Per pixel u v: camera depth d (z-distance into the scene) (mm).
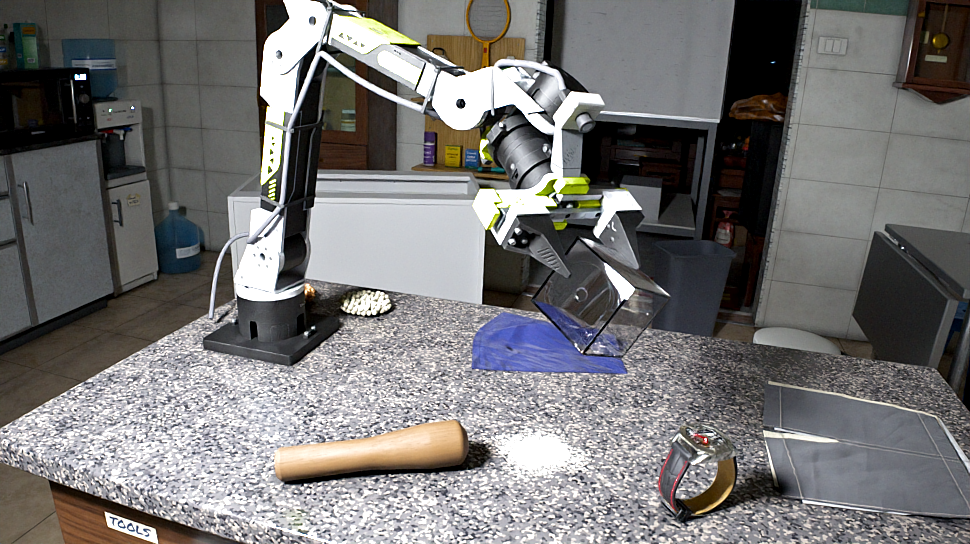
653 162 5655
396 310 1068
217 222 3945
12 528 1624
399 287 2429
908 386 877
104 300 3077
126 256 3213
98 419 712
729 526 596
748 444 731
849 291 3062
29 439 664
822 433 745
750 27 10360
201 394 781
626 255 651
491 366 890
